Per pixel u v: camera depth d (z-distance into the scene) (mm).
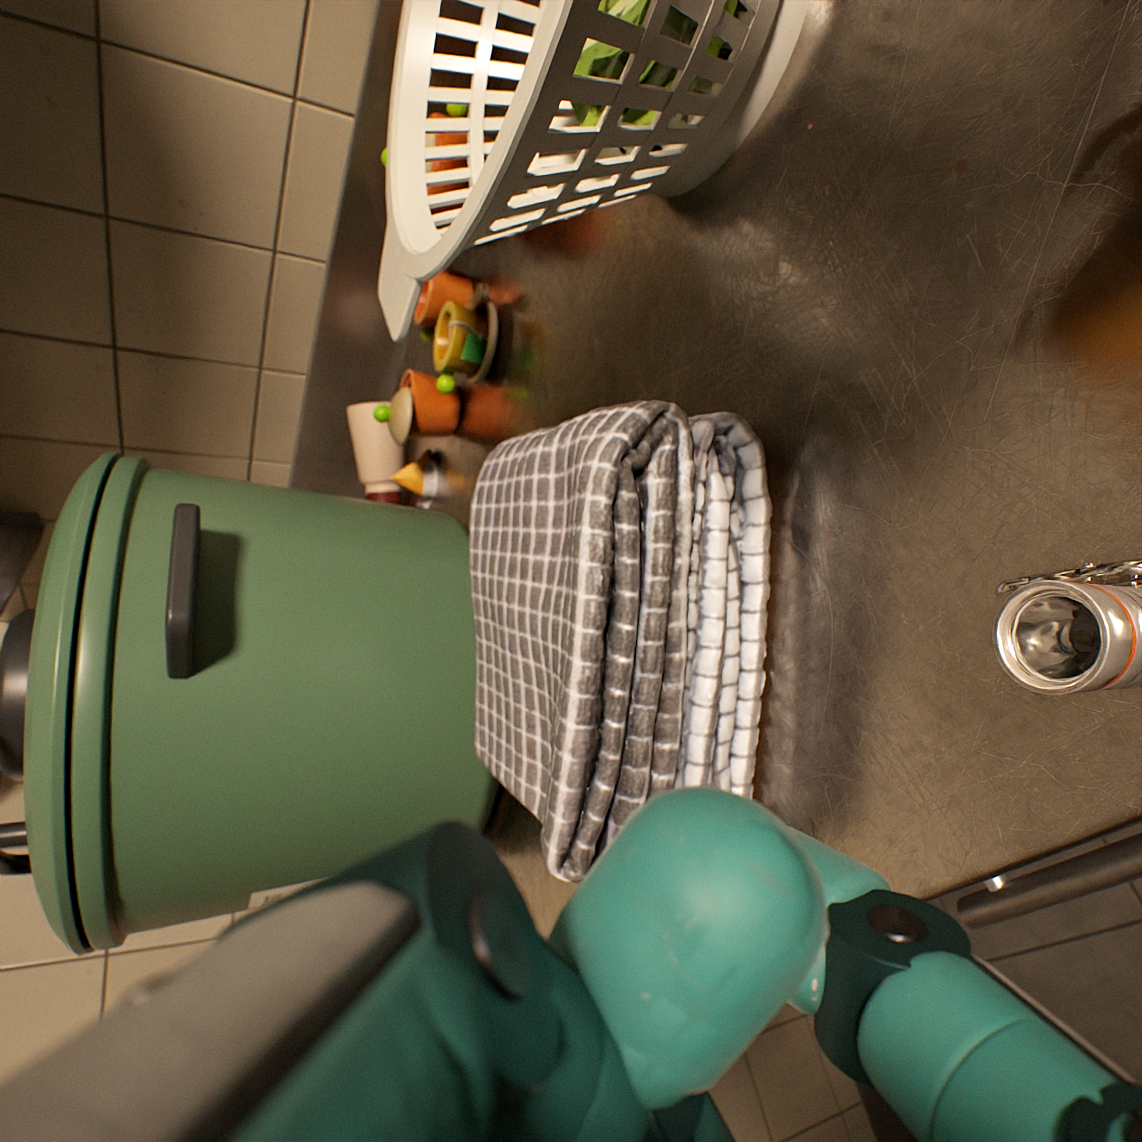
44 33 488
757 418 264
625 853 62
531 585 280
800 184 247
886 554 210
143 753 325
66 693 305
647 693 233
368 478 723
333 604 390
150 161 579
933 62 198
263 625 365
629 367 349
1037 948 964
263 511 412
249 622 361
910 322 205
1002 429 179
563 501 263
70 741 313
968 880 182
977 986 69
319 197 643
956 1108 60
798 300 247
